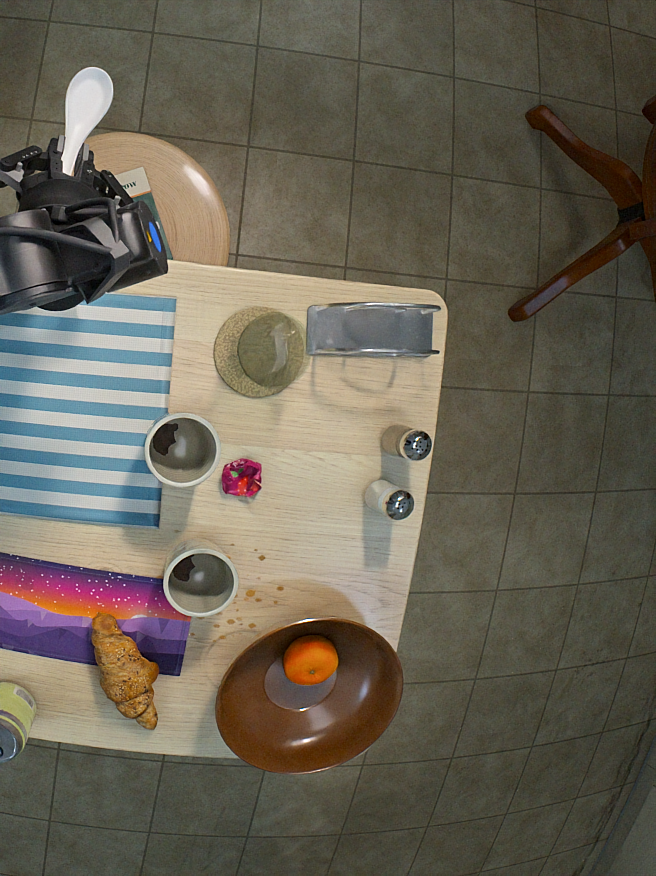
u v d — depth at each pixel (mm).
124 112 1699
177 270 891
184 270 891
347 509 836
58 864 1344
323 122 1695
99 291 574
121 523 833
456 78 1716
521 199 1660
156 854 1353
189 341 876
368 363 869
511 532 1512
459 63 1723
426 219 1652
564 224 1649
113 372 867
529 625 1463
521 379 1581
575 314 1608
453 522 1521
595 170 1542
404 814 1363
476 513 1524
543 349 1593
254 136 1688
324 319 876
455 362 1591
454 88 1711
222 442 853
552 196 1662
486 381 1582
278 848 1352
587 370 1582
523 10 1753
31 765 1410
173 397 864
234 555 827
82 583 819
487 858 1309
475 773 1381
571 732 1390
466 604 1481
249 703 774
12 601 814
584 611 1463
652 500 1513
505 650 1452
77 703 789
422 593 1490
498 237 1644
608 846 1261
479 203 1659
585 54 1732
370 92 1708
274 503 839
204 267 892
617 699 1402
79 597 816
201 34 1734
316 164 1676
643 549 1488
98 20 1741
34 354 871
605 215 1652
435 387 863
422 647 1463
